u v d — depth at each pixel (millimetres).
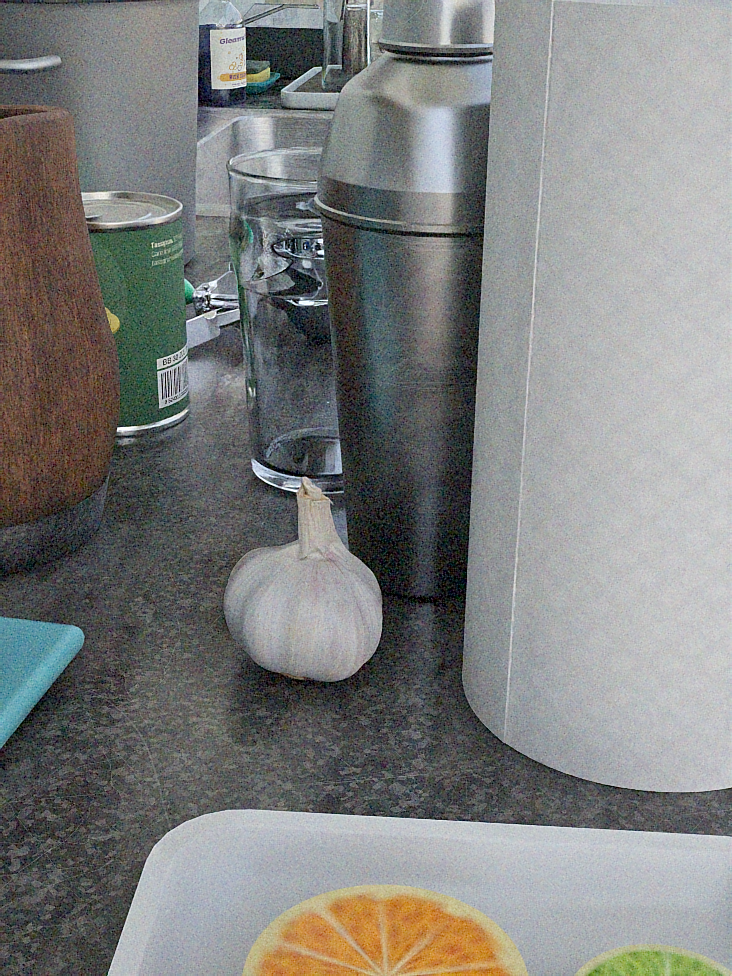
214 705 461
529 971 343
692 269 353
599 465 383
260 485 633
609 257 360
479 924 316
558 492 394
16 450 516
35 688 443
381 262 471
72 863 385
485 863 364
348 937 311
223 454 668
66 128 515
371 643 464
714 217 347
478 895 363
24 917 364
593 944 352
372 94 460
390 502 515
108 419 554
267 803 411
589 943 352
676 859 360
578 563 398
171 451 671
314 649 453
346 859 366
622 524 387
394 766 430
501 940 311
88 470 551
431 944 309
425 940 311
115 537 580
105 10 870
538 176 368
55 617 515
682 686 403
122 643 498
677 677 402
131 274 657
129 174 924
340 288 491
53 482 535
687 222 349
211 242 1077
